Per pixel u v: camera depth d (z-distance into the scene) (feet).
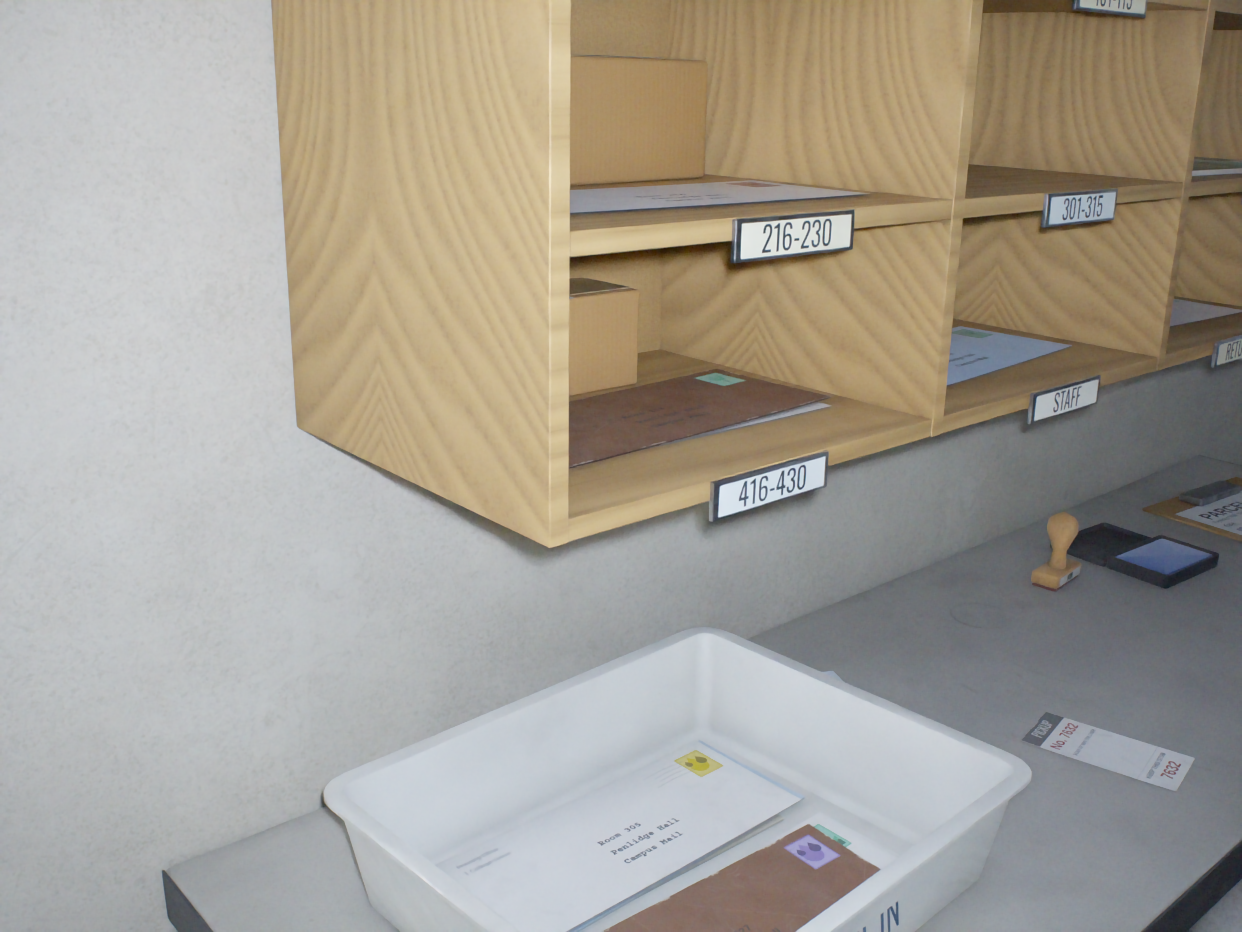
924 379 2.567
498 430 1.985
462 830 2.647
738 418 2.506
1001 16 3.370
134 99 2.193
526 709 2.742
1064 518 4.101
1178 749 3.137
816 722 2.902
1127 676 3.526
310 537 2.662
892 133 2.511
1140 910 2.515
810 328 2.780
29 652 2.311
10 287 2.132
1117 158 3.196
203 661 2.562
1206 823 2.819
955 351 3.206
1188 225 4.091
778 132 2.741
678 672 3.083
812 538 3.869
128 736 2.489
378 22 2.031
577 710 2.852
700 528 3.503
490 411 1.993
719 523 3.553
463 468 2.089
